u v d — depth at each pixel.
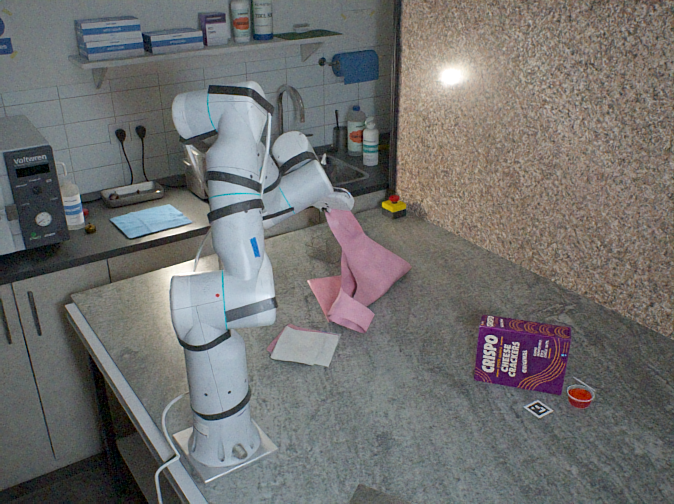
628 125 1.803
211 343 1.318
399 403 1.630
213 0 2.799
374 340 1.877
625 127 1.811
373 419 1.580
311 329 1.933
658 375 1.713
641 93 1.749
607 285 1.991
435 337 1.885
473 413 1.593
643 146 1.782
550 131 2.020
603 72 1.824
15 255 2.279
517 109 2.104
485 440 1.510
